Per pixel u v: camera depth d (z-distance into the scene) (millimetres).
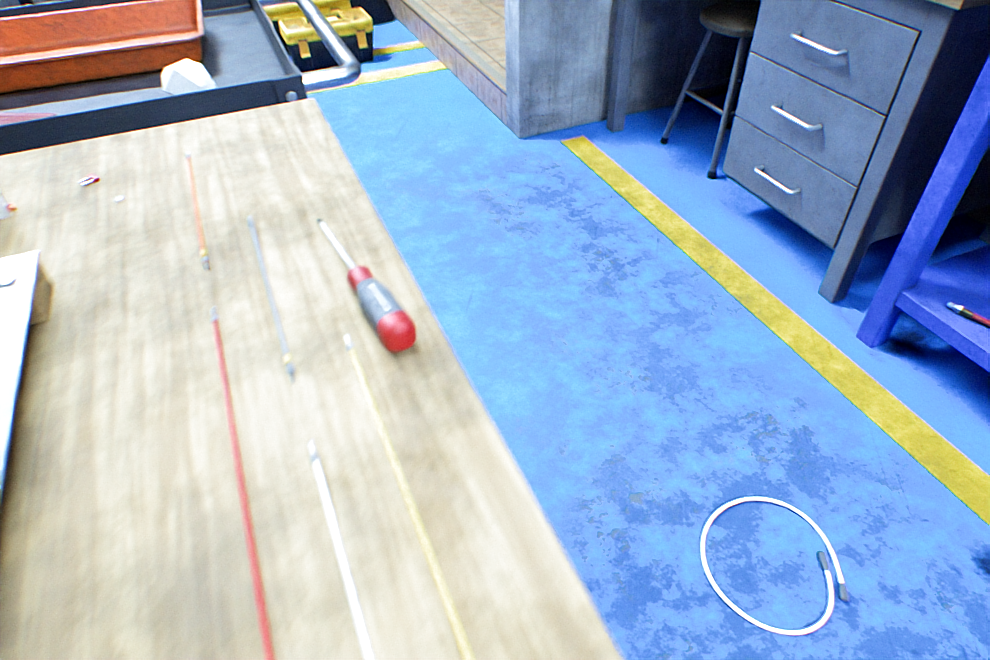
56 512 302
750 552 1199
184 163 551
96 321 401
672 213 2044
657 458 1359
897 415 1426
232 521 296
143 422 340
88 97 790
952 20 1233
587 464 1352
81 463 322
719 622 1106
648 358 1575
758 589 1147
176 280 430
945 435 1383
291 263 441
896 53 1353
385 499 302
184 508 301
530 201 2119
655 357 1577
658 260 1865
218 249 455
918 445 1365
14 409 349
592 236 1963
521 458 1368
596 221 2022
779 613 1115
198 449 326
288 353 376
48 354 381
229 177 531
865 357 1559
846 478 1311
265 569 278
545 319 1690
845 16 1436
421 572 275
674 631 1097
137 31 954
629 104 2548
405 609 264
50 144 666
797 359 1560
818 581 1155
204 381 361
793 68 1607
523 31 2192
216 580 275
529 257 1892
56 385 362
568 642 252
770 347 1592
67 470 319
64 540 291
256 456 322
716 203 2081
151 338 389
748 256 1868
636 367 1554
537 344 1622
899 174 1471
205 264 439
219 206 498
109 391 357
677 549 1207
